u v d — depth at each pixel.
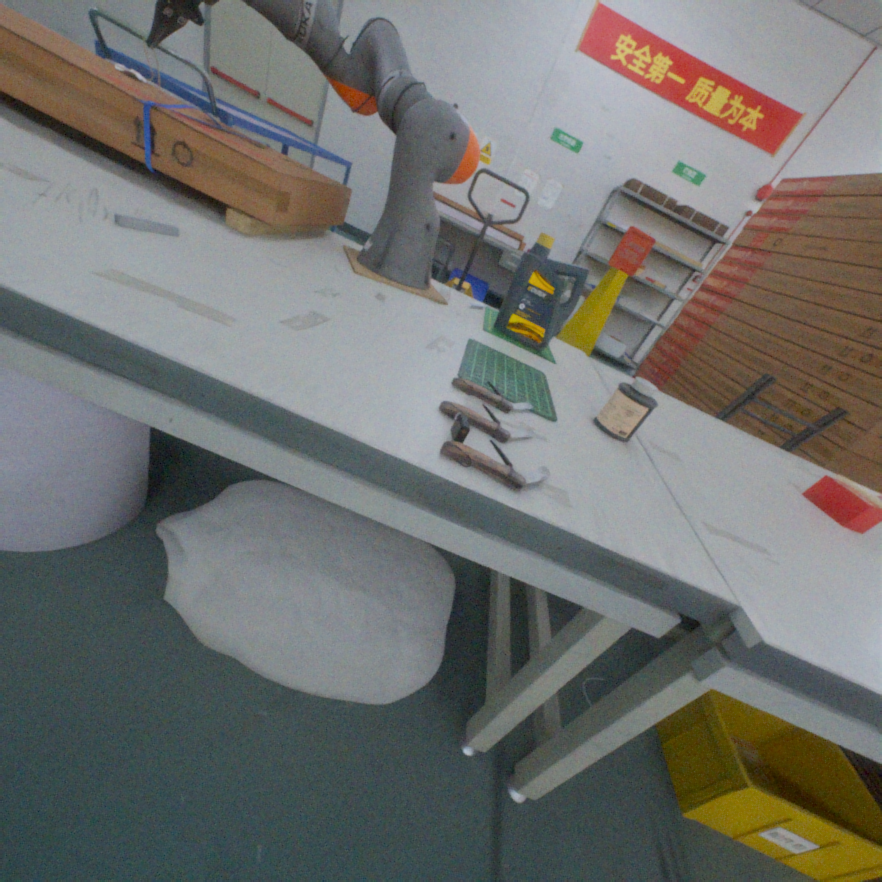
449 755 0.907
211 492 1.218
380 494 0.536
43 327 0.464
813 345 2.472
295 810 0.740
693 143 4.698
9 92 0.928
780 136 4.576
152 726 0.754
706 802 0.971
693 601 0.533
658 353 3.738
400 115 1.122
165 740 0.746
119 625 0.857
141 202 0.857
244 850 0.681
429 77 4.730
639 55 4.406
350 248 1.301
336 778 0.796
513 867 0.802
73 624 0.830
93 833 0.641
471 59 4.606
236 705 0.825
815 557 0.772
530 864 0.817
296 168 1.132
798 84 4.383
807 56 4.284
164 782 0.706
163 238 0.745
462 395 0.714
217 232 0.904
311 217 1.152
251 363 0.520
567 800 0.934
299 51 4.812
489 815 0.850
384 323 0.859
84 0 4.892
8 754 0.671
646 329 5.755
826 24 4.171
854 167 4.643
